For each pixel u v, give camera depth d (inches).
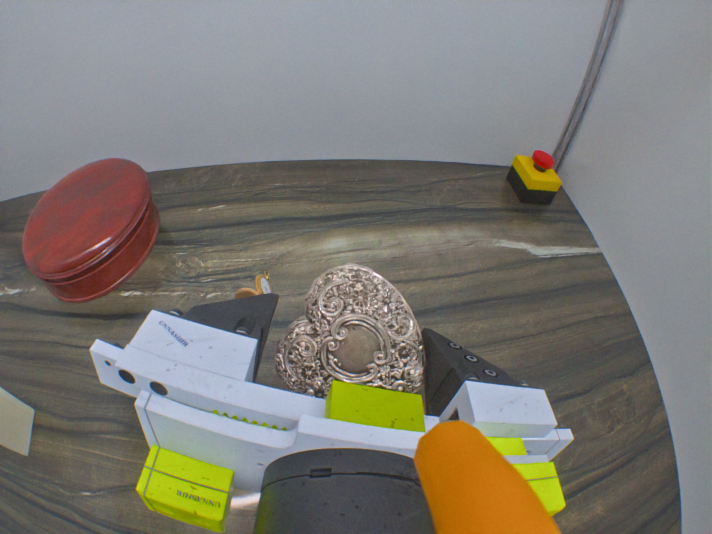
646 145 14.55
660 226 14.39
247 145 21.30
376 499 2.98
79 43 12.86
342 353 6.76
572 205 22.57
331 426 3.53
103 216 14.47
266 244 18.24
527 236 20.05
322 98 19.34
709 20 5.78
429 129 21.67
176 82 16.92
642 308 16.09
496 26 15.79
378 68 18.06
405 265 18.01
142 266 16.82
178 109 18.36
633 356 15.18
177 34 14.57
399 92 19.41
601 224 19.82
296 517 2.86
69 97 15.40
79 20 11.67
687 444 10.37
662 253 14.37
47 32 11.21
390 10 15.20
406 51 17.26
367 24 15.82
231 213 19.45
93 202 14.99
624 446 12.03
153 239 17.53
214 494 3.61
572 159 22.13
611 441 12.30
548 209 21.90
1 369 11.72
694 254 11.81
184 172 21.57
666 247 14.02
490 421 4.59
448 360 6.09
